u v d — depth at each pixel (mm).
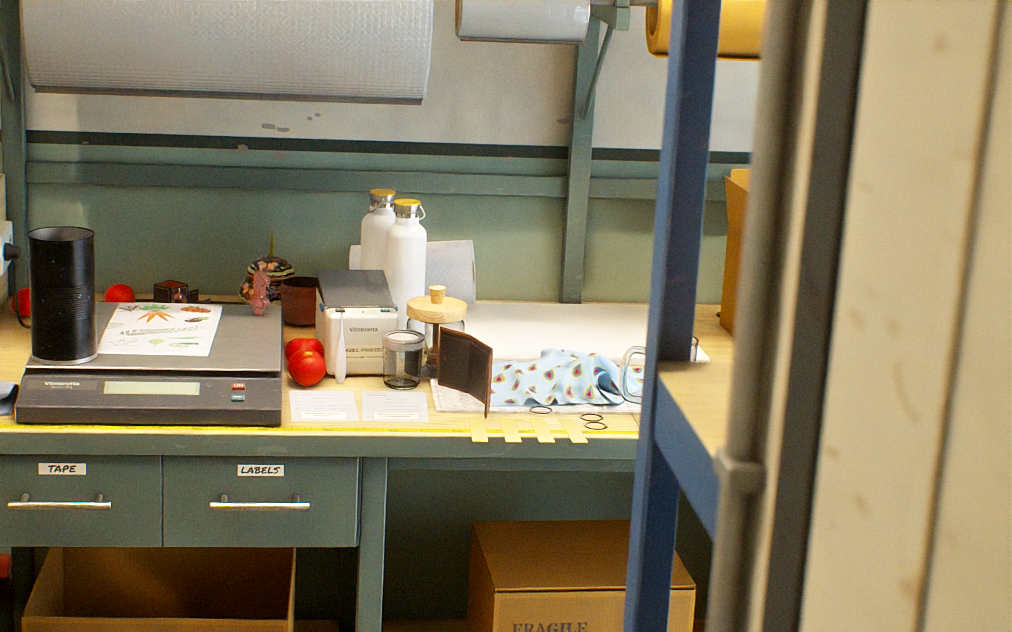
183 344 2838
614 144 3420
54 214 3333
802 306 763
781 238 804
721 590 845
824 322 732
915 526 620
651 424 1276
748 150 3455
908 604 626
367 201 3395
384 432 2694
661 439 1250
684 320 1290
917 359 629
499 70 3352
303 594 3617
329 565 3605
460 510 3603
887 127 665
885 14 670
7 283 3300
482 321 3275
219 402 2680
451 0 3304
